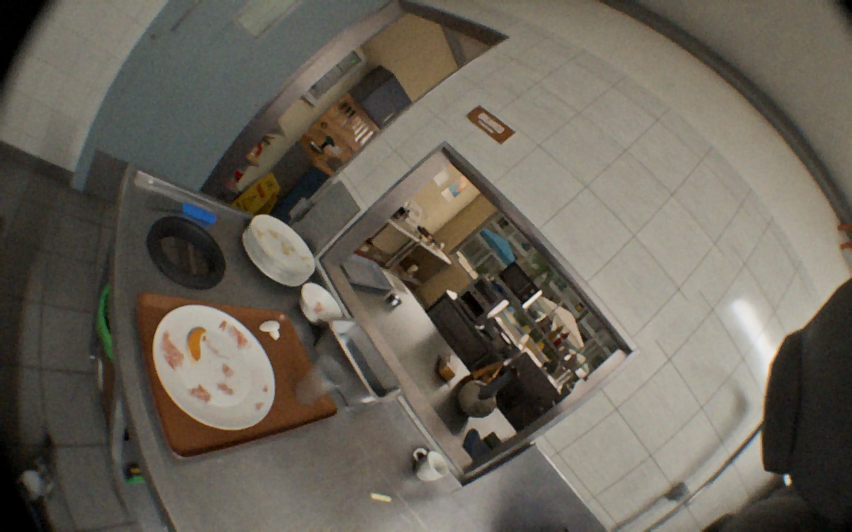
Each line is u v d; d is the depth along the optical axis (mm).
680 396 597
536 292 3181
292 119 2221
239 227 793
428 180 1057
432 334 1597
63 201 594
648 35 784
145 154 992
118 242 324
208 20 746
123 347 254
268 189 2041
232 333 508
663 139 725
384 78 2222
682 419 580
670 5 639
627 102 780
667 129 723
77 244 658
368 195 1012
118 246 321
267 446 410
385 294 1442
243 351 508
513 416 2619
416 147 988
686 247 662
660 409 611
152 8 477
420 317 1642
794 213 513
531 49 928
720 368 566
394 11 1337
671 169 706
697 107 692
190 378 356
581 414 683
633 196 736
